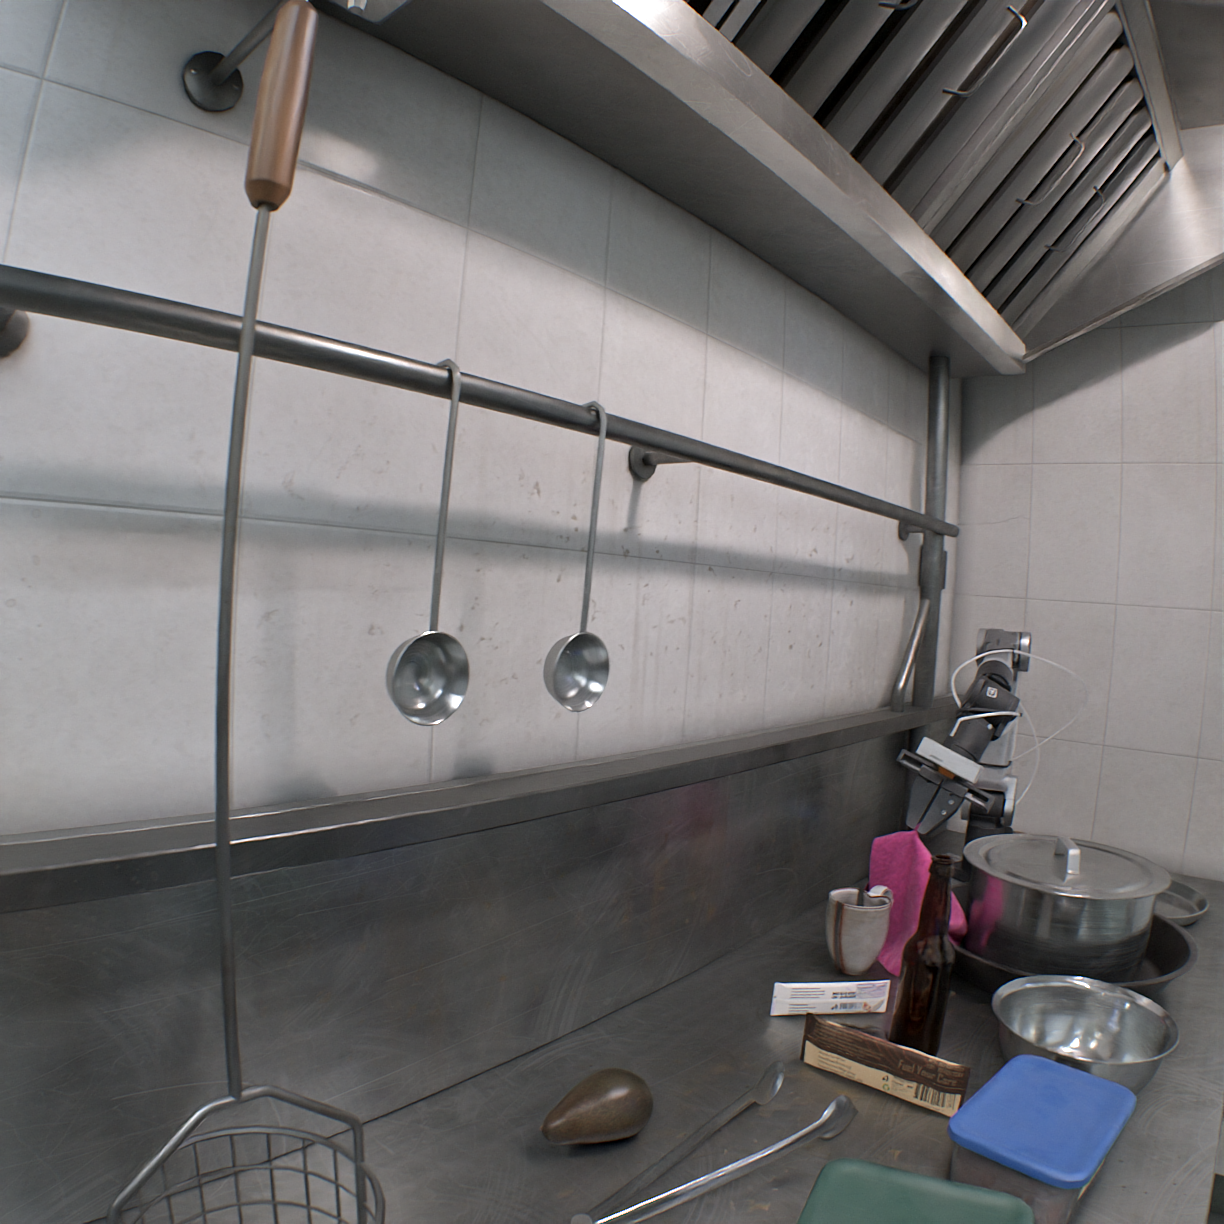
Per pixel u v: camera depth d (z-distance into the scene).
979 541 1.792
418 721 0.633
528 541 0.844
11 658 0.491
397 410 0.715
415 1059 0.718
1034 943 0.969
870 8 0.761
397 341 0.708
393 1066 0.699
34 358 0.486
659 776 0.878
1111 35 0.953
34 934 0.470
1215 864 1.420
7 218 0.458
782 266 1.154
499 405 0.670
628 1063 0.823
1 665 0.486
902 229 1.038
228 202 0.577
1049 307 1.488
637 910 0.953
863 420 1.412
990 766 1.371
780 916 1.223
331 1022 0.649
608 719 0.955
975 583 1.798
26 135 0.456
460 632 0.786
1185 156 1.287
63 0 0.454
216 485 0.597
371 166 0.668
